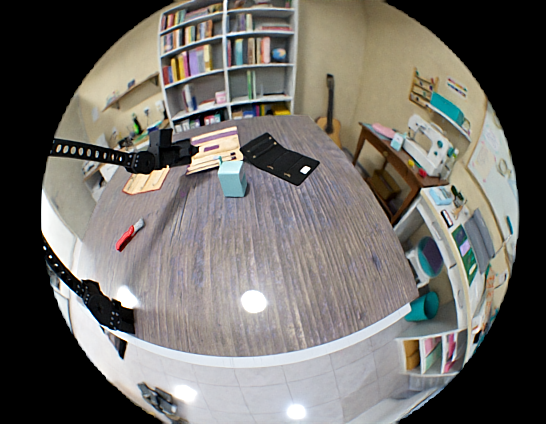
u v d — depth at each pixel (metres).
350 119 1.679
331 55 0.959
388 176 1.315
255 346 0.264
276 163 0.611
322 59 1.009
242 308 0.319
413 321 0.750
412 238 1.143
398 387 0.344
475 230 0.342
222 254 0.397
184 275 0.354
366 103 1.318
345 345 0.260
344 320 0.298
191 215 0.468
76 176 0.594
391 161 0.815
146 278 0.329
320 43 0.833
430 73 0.349
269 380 0.603
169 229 0.434
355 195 0.530
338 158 0.663
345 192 0.537
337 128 1.488
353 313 0.306
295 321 0.303
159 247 0.394
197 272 0.363
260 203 0.499
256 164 0.600
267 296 0.339
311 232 0.442
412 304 0.770
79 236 0.673
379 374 0.524
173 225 0.443
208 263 0.380
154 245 0.396
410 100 0.741
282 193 0.525
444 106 0.373
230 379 0.581
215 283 0.350
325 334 0.281
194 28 0.356
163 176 0.589
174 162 0.415
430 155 0.593
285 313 0.315
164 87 0.718
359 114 1.517
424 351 0.369
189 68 0.718
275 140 0.678
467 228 0.386
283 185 0.547
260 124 0.870
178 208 0.484
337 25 0.584
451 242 0.386
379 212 0.488
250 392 0.522
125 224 0.434
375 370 0.562
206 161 0.608
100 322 0.104
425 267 0.620
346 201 0.512
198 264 0.376
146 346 0.201
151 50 0.411
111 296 0.254
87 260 0.292
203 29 0.401
